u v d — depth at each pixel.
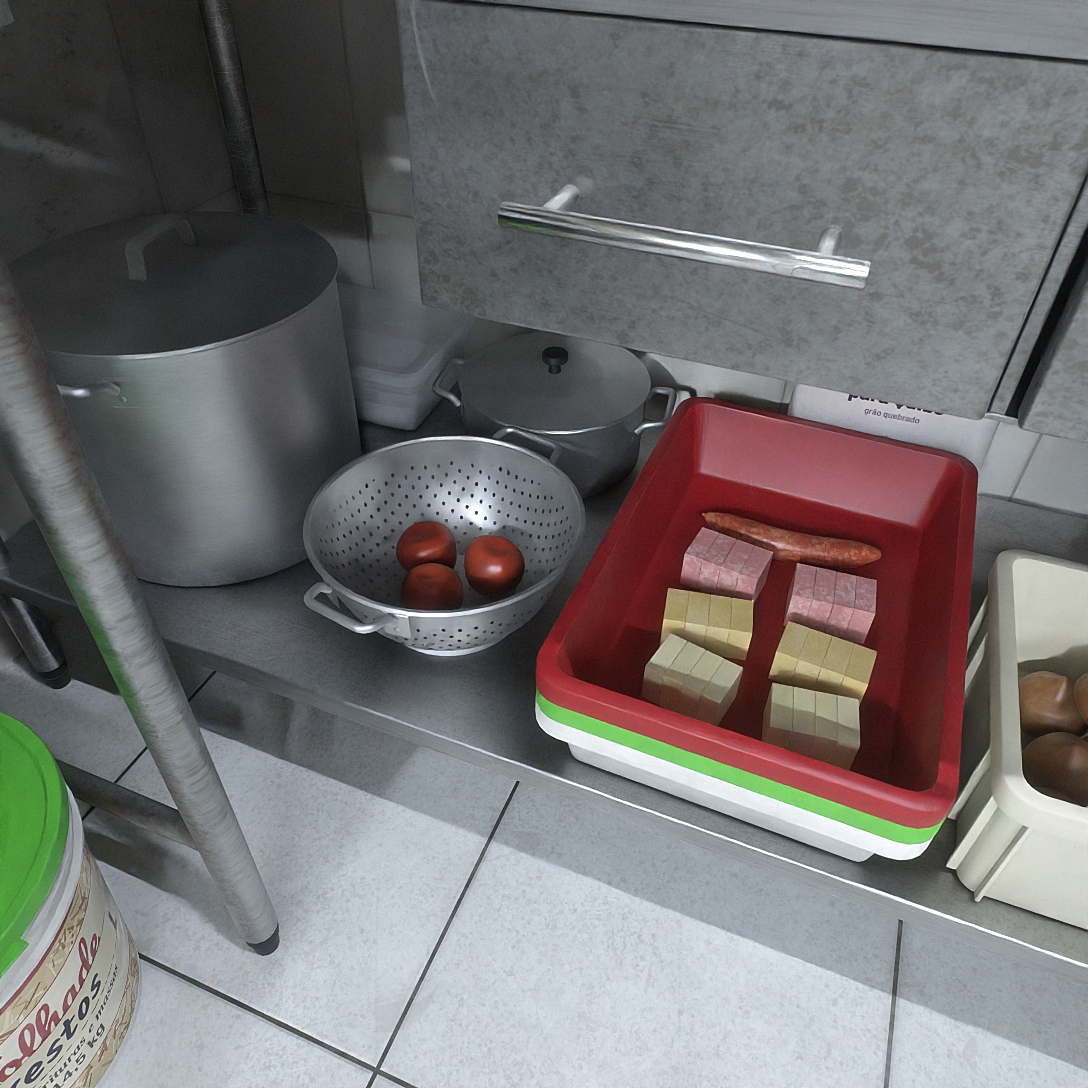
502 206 0.398
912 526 0.996
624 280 0.442
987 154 0.348
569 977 0.873
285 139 1.253
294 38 1.153
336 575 0.905
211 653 0.903
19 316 0.422
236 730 1.094
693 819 0.766
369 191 1.254
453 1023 0.839
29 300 0.838
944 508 0.939
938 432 0.957
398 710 0.851
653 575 0.931
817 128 0.366
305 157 1.259
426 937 0.901
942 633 0.767
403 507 1.002
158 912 0.916
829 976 0.878
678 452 0.993
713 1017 0.847
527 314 0.477
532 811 1.014
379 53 1.122
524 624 0.941
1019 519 1.092
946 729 0.672
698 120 0.382
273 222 1.007
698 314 0.439
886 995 0.865
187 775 0.659
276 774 1.046
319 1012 0.844
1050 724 0.797
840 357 0.424
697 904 0.933
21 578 0.982
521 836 0.990
